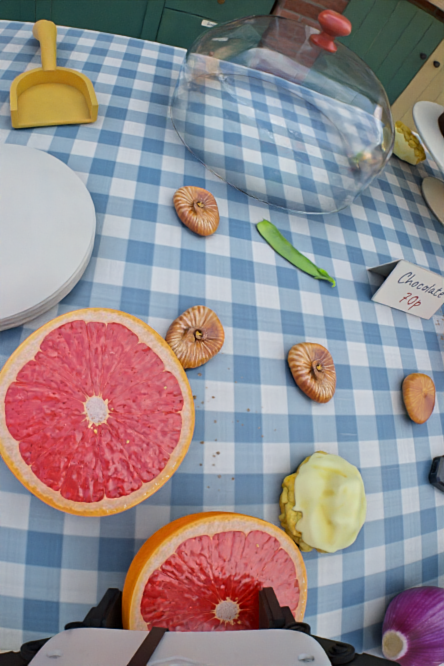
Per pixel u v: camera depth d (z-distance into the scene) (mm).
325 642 110
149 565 150
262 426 263
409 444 286
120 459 183
